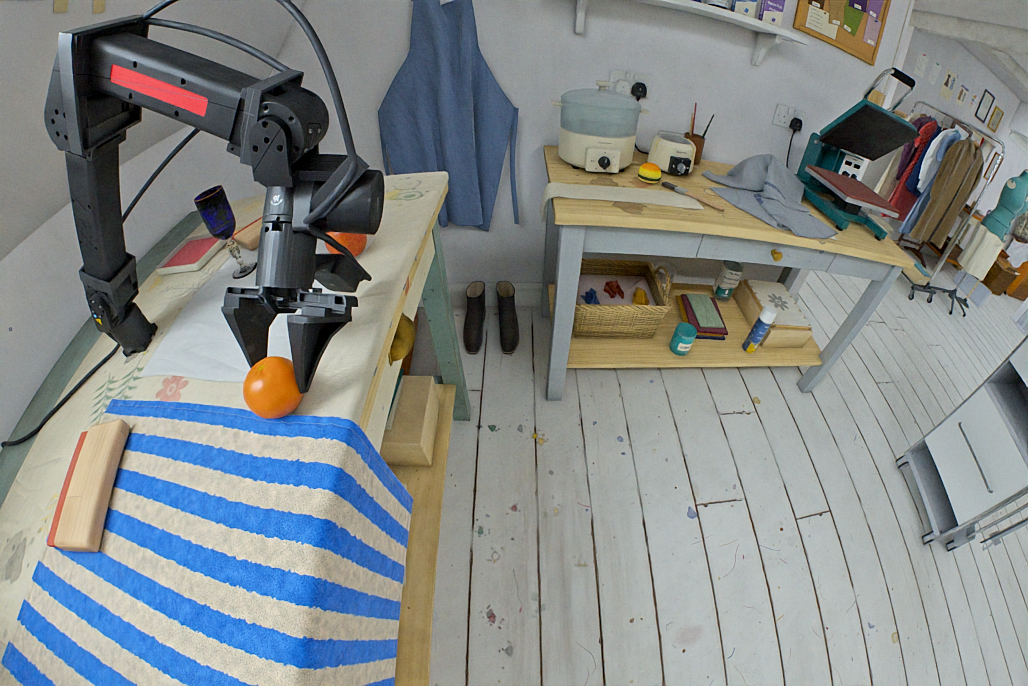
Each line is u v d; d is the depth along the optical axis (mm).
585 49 935
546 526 1075
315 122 241
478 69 957
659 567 978
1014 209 1156
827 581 873
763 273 1611
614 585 948
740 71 933
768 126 1072
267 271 273
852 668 647
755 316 1368
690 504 1112
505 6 827
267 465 275
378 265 484
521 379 1465
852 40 722
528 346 1586
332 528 257
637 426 1322
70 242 372
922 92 1528
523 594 934
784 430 1293
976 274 1664
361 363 364
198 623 173
